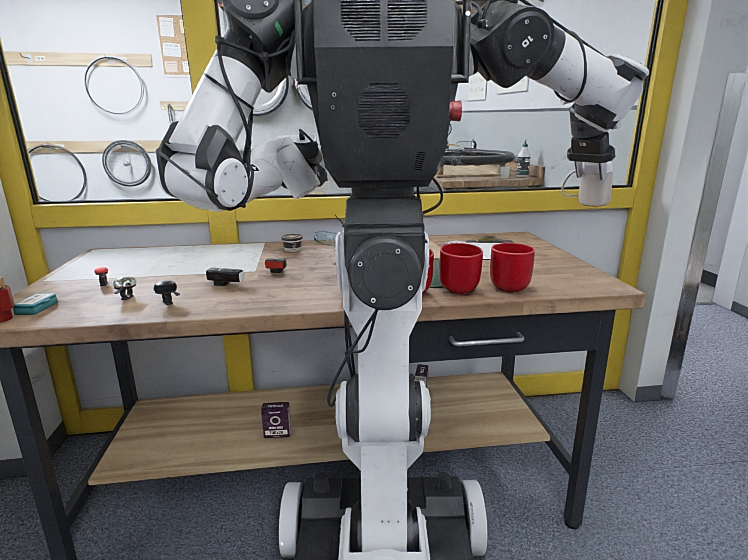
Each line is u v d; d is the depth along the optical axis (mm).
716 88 1768
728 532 1511
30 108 5096
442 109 726
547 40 785
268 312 1129
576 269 1418
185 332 1098
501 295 1221
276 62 826
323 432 1637
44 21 4873
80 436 1983
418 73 702
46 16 4862
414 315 966
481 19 810
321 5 674
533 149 3028
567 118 2615
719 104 1789
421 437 1070
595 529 1520
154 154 5389
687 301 2041
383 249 731
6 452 1730
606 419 2059
